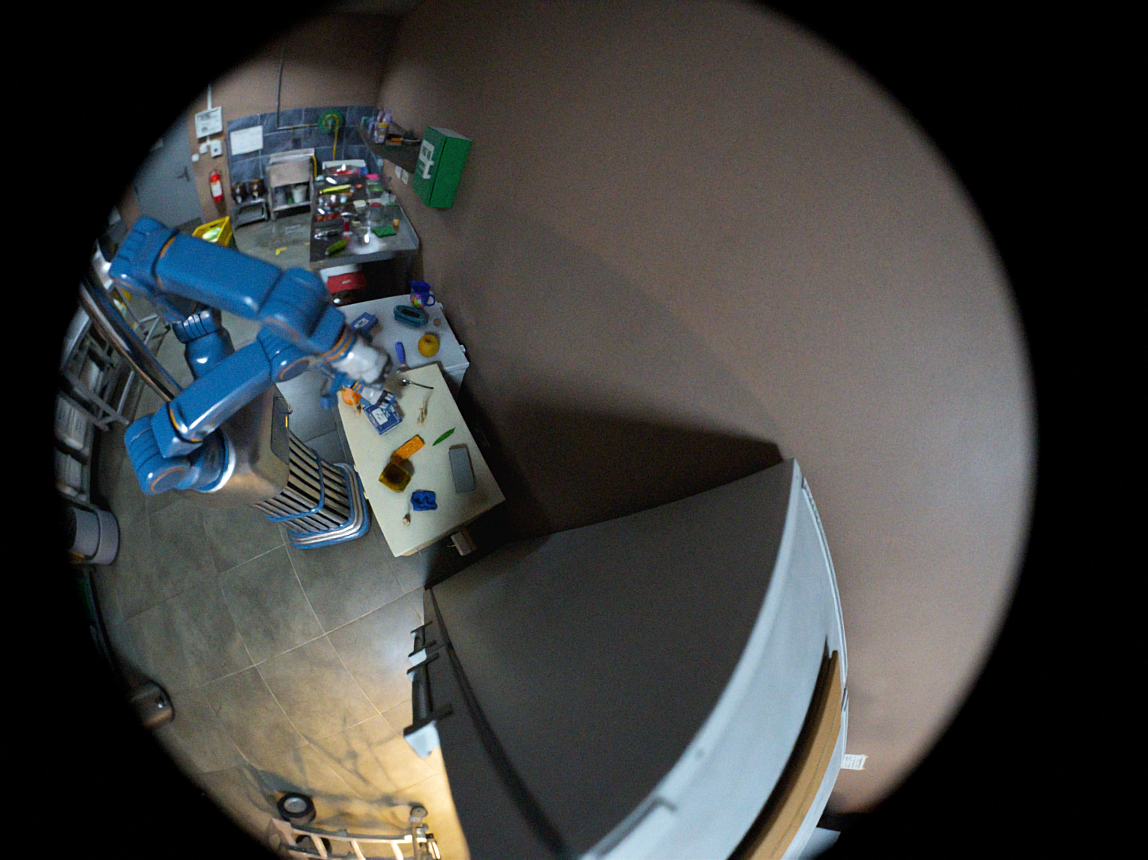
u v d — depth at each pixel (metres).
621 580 0.395
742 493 0.401
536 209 0.634
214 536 0.820
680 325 0.495
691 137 0.270
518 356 0.976
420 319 1.081
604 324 0.643
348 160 1.694
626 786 0.077
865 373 0.242
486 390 1.273
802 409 0.357
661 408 0.609
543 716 0.176
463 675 0.323
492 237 0.829
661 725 0.116
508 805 0.082
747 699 0.118
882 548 0.249
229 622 0.680
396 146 0.850
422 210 1.183
